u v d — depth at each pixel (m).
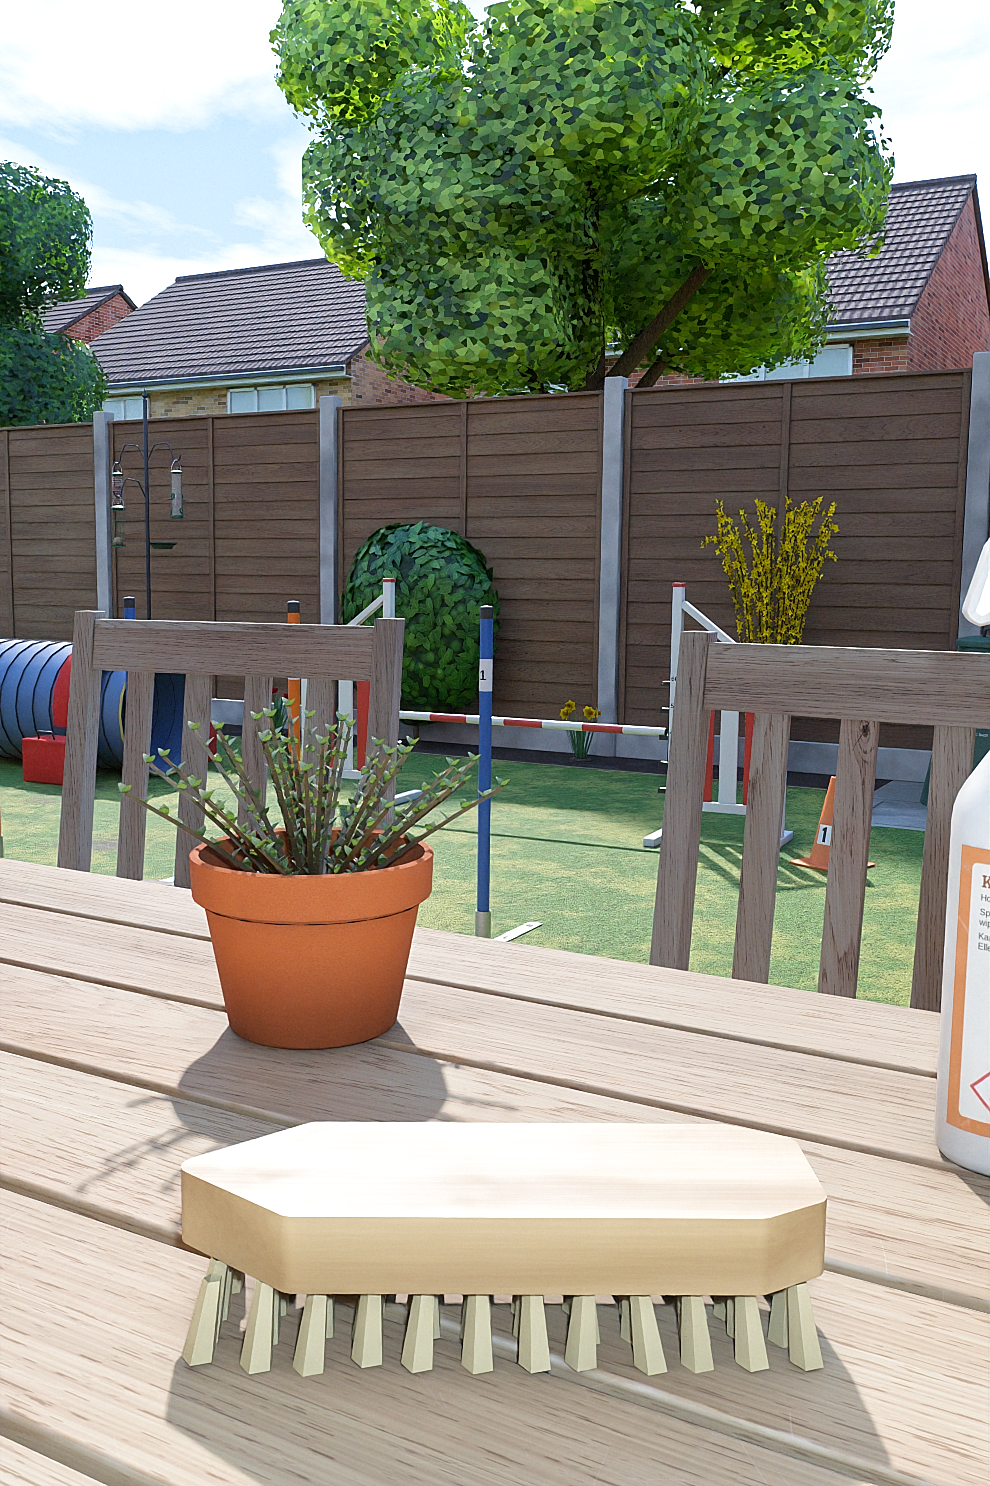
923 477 6.146
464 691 7.098
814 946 3.448
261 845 0.538
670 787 1.305
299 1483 0.317
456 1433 0.337
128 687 1.691
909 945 3.469
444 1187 0.372
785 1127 0.528
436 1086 0.565
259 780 1.627
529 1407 0.347
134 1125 0.521
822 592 6.429
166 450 8.370
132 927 0.811
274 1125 0.523
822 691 1.231
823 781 6.270
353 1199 0.364
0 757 6.723
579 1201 0.365
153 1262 0.418
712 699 1.290
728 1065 0.593
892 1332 0.384
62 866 1.703
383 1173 0.380
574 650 7.112
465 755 7.017
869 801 1.206
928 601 6.189
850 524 6.331
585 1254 0.357
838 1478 0.321
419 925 3.606
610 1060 0.598
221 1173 0.379
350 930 0.592
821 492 6.385
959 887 0.483
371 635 1.579
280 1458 0.326
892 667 1.196
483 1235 0.356
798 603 6.164
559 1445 0.332
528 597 7.212
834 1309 0.396
